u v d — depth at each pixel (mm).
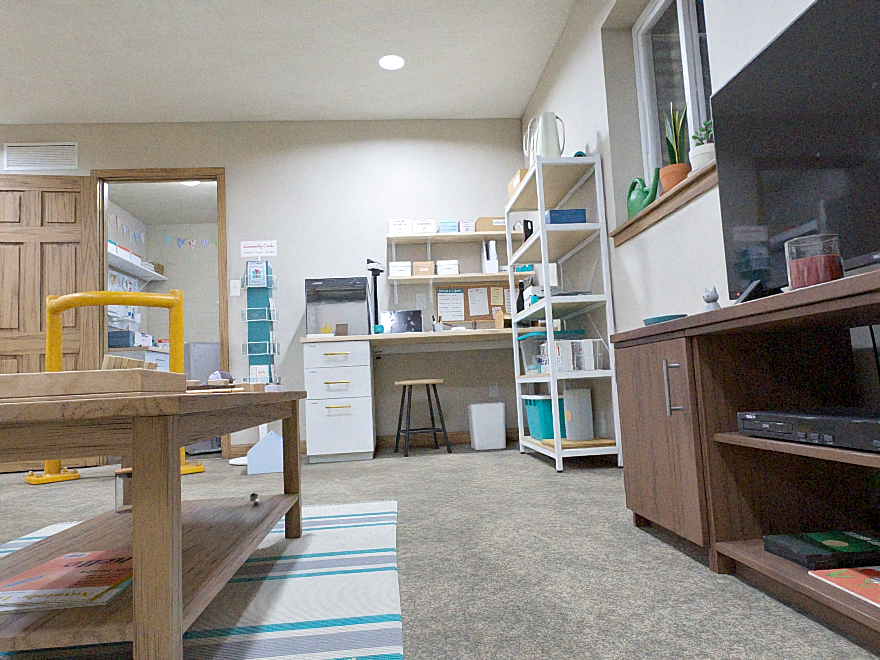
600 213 2821
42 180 4045
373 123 4384
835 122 1139
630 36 2823
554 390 2721
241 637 1029
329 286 3819
